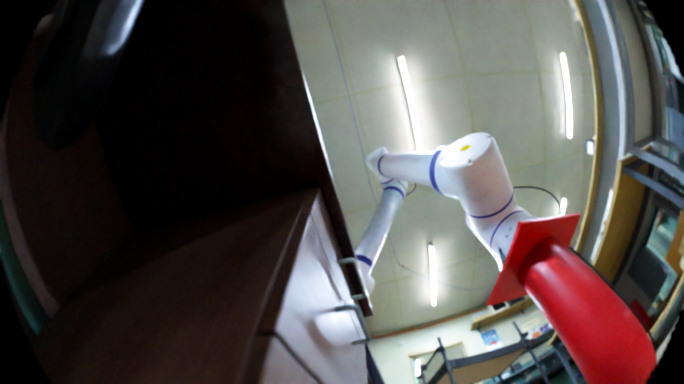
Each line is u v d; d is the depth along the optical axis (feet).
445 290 10.069
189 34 1.025
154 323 0.497
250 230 1.043
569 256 0.975
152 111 1.208
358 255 2.637
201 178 1.416
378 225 2.970
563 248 1.062
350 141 7.402
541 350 6.495
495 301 1.433
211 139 1.315
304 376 0.500
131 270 0.897
